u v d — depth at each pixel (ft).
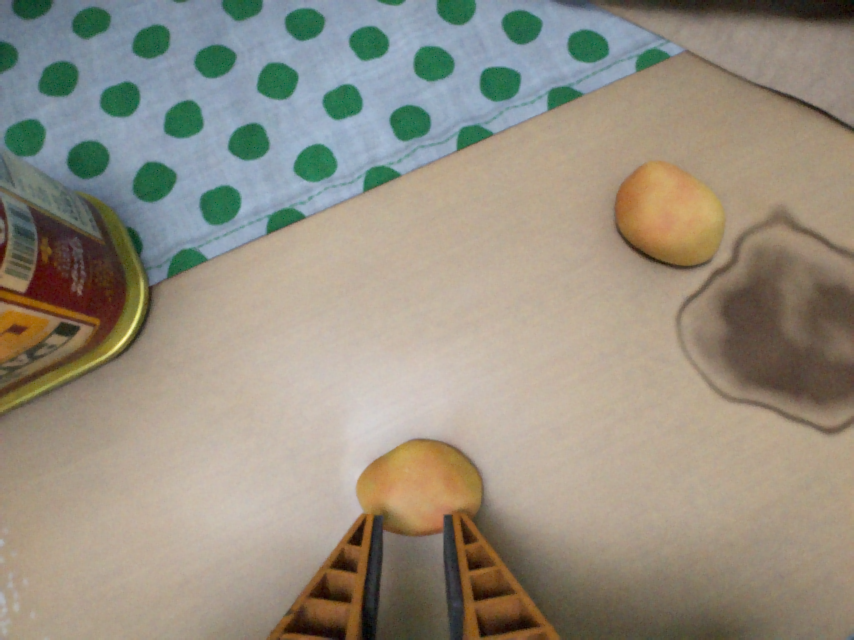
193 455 0.555
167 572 0.531
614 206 0.608
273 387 0.569
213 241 0.602
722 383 0.564
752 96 0.636
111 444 0.559
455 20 0.659
